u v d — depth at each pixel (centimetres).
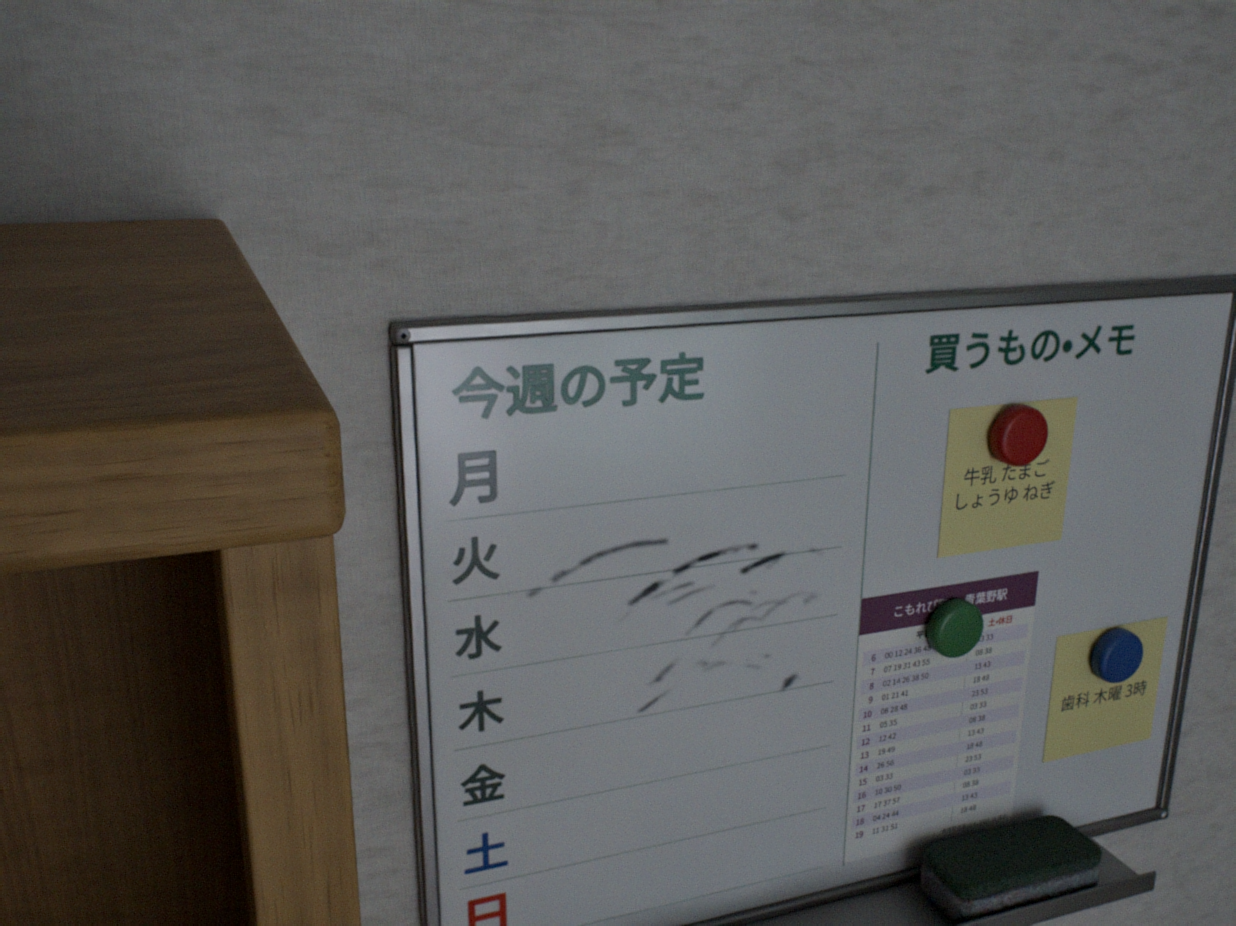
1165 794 67.8
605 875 55.6
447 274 45.8
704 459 51.5
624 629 52.4
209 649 44.3
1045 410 57.4
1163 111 55.8
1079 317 56.7
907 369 54.0
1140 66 54.6
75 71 39.5
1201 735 68.8
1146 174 56.4
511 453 48.2
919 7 49.8
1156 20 54.3
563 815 53.9
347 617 48.1
